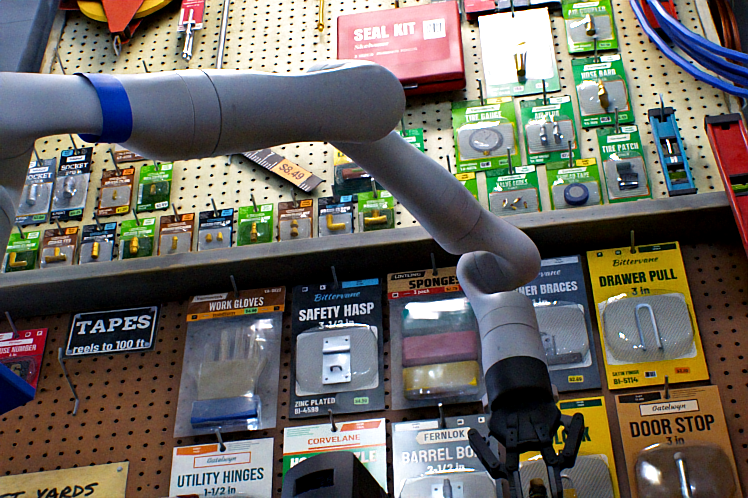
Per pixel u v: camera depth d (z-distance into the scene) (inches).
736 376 73.27
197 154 52.97
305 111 54.82
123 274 82.25
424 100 94.63
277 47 101.93
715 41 93.92
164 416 77.50
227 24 105.17
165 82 51.62
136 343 81.80
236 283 82.88
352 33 96.80
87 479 74.86
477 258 64.59
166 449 75.64
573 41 96.40
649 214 79.06
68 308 84.36
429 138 91.58
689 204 79.09
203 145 52.59
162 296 83.65
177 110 51.35
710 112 89.13
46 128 47.98
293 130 54.82
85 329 83.33
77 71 103.67
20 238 90.57
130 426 77.25
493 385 59.68
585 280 80.03
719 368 73.84
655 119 87.06
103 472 75.05
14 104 47.56
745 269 78.73
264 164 91.32
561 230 79.88
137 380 79.85
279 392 77.39
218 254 82.14
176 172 93.07
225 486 72.39
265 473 72.55
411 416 74.69
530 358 59.92
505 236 63.46
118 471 74.94
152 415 77.60
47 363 81.85
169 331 82.22
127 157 94.81
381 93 56.80
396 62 93.92
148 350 81.23
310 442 73.48
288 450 73.35
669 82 91.98
